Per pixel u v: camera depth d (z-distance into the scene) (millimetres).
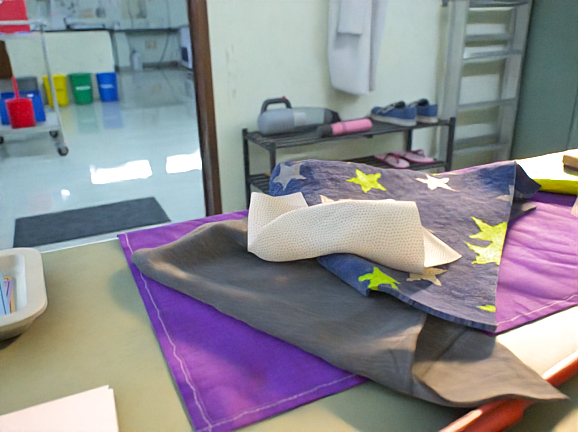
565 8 2284
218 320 303
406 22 2286
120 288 344
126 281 353
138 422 229
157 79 8368
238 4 1937
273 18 2014
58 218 2514
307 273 346
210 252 371
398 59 2331
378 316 293
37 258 351
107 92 6091
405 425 223
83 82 5911
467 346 266
